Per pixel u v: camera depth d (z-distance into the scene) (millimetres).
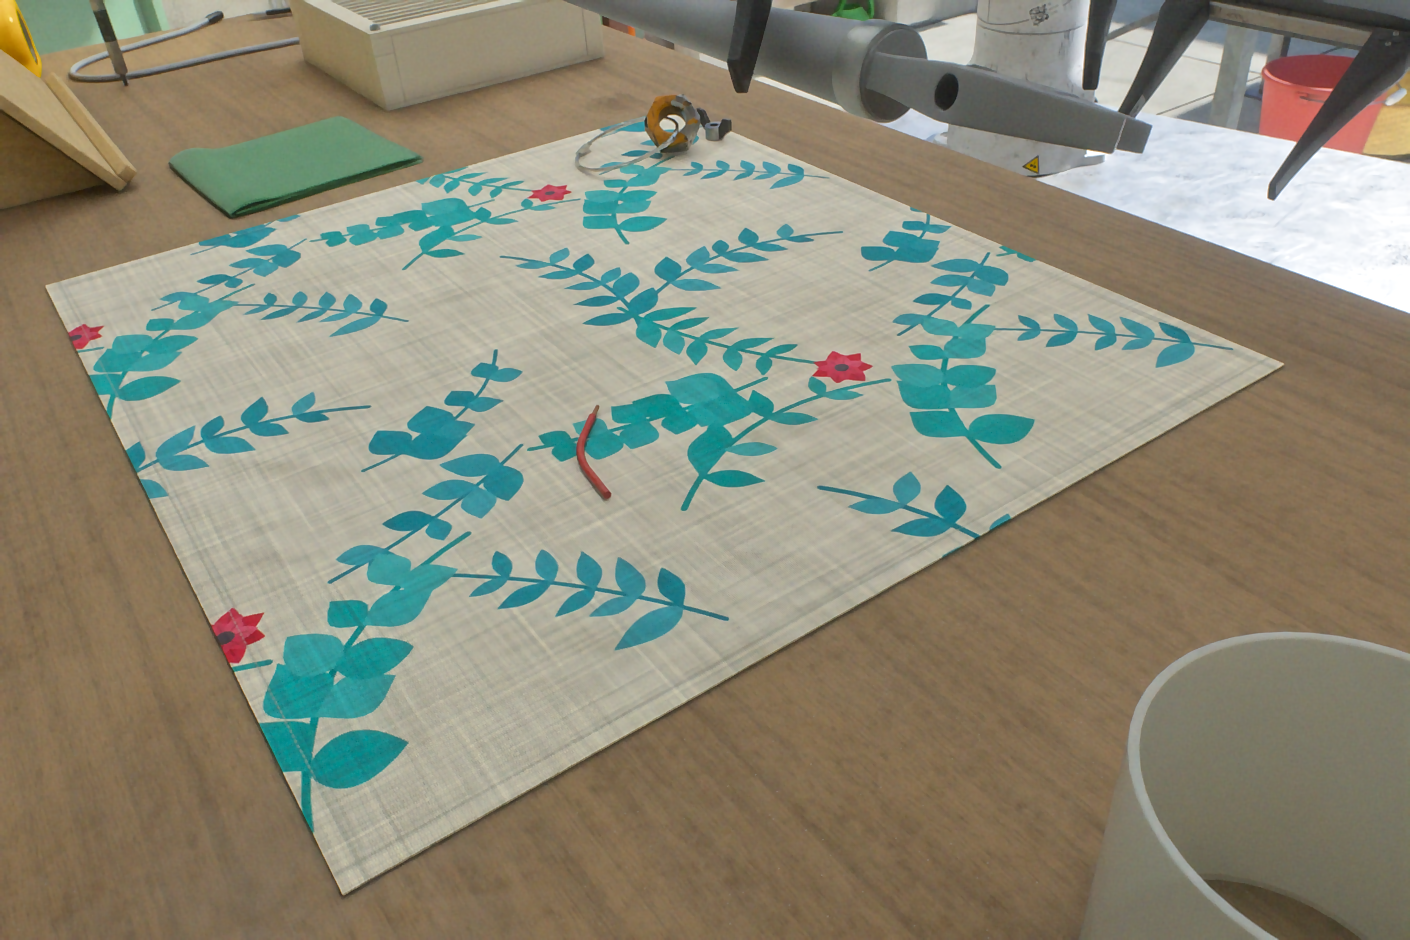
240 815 370
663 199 768
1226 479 483
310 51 1090
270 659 426
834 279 655
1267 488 476
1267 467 488
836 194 757
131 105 1029
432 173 840
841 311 623
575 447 530
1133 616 419
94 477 537
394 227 757
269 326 650
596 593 445
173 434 561
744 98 939
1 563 487
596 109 939
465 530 483
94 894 349
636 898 336
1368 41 557
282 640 434
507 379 585
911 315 614
